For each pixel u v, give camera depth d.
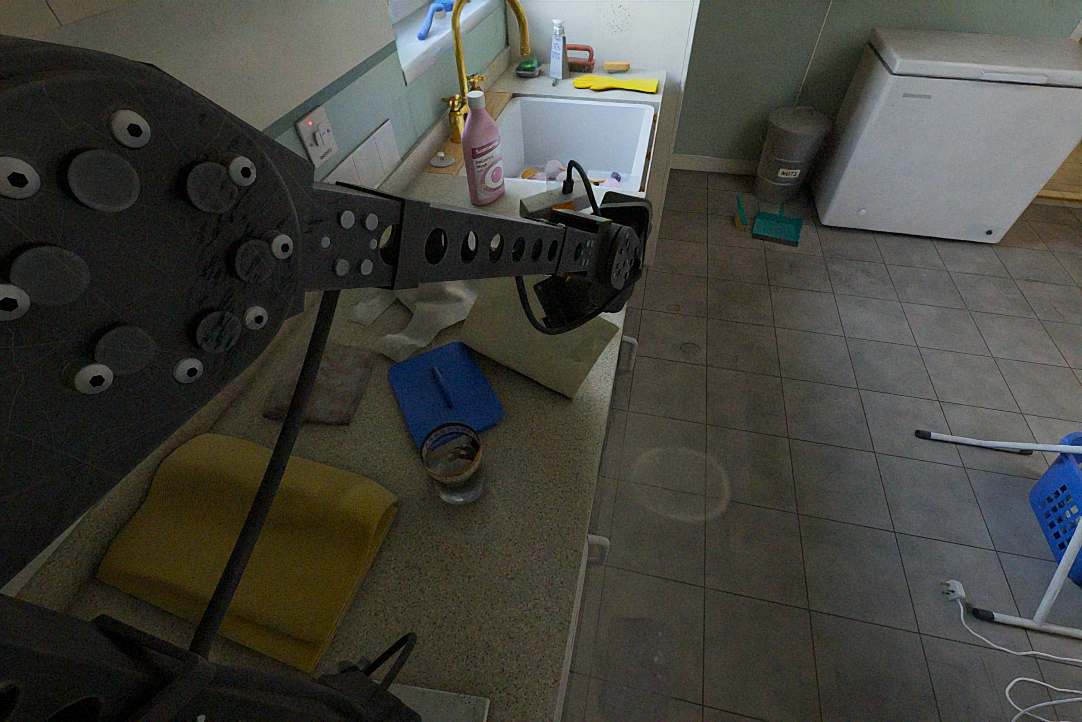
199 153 0.086
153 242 0.084
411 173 1.207
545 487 0.646
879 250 2.468
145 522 0.605
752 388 1.887
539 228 0.292
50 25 0.238
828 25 2.374
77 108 0.069
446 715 0.469
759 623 1.333
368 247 0.166
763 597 1.378
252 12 0.698
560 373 0.719
